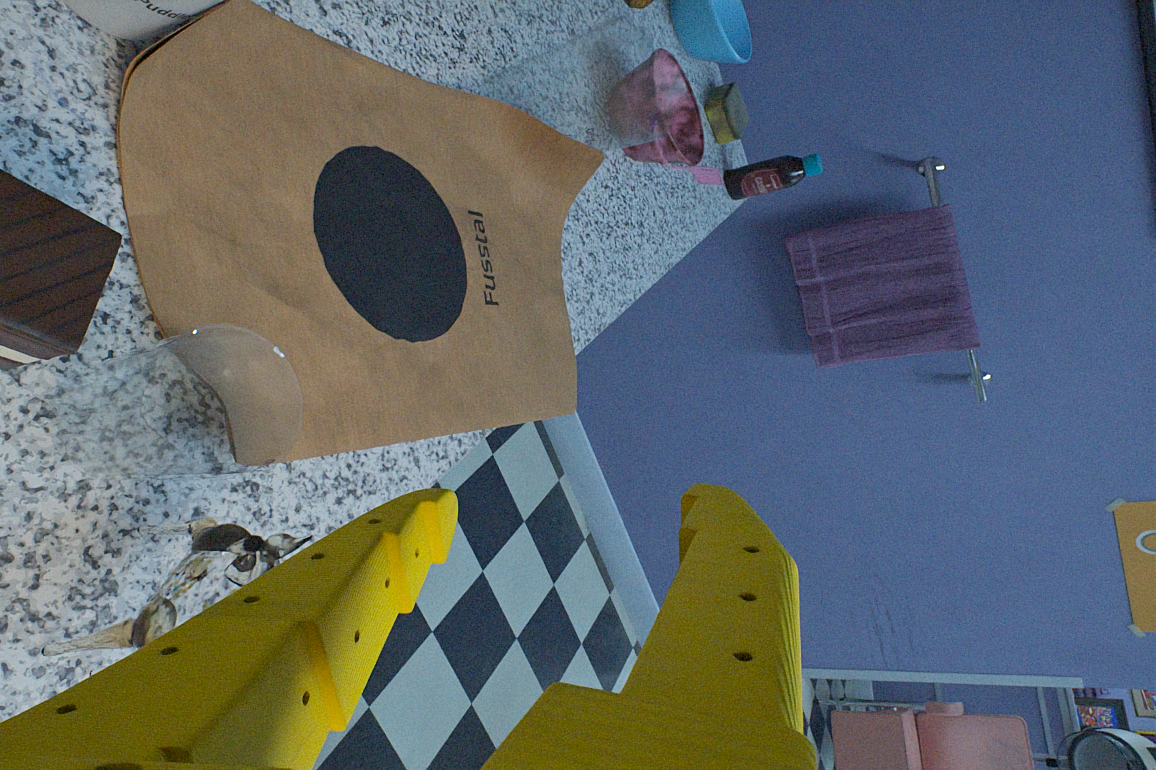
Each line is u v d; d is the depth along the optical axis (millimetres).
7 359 263
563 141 558
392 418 435
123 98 322
